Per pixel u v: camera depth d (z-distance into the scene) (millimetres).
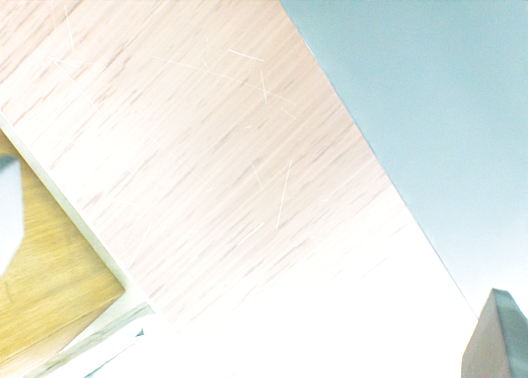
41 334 949
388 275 293
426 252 289
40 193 1146
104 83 313
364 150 290
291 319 304
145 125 311
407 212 289
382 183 290
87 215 321
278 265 303
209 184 307
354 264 296
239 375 312
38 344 963
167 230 313
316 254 299
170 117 308
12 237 89
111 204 318
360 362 299
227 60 299
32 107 322
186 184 309
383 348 297
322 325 301
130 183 315
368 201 292
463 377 85
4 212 85
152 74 308
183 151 308
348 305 298
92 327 1176
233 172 304
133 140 313
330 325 301
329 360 302
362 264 295
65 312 1012
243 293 308
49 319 979
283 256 302
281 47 294
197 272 312
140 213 315
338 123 292
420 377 294
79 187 321
